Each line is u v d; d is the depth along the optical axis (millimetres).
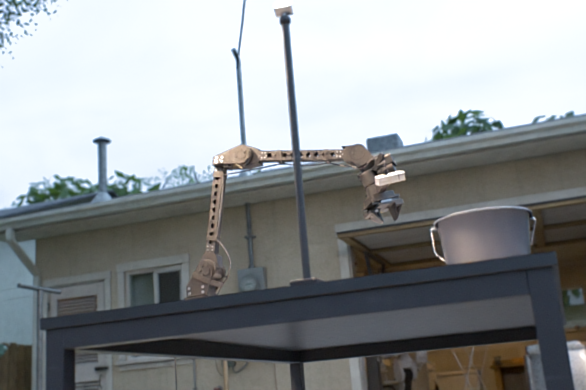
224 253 7939
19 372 8953
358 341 3027
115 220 8187
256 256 7814
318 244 7626
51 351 1791
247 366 7583
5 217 11998
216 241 2505
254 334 2362
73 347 1775
